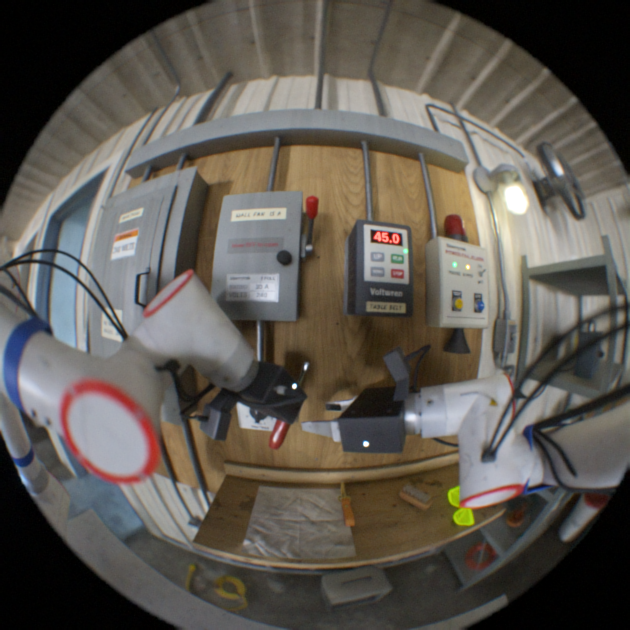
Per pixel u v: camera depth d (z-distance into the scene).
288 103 0.481
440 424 0.231
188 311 0.190
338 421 0.268
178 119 0.458
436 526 0.268
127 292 0.351
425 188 0.445
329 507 0.380
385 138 0.401
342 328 0.479
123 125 0.395
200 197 0.423
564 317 0.559
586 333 0.277
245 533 0.269
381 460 0.498
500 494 0.108
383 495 0.413
